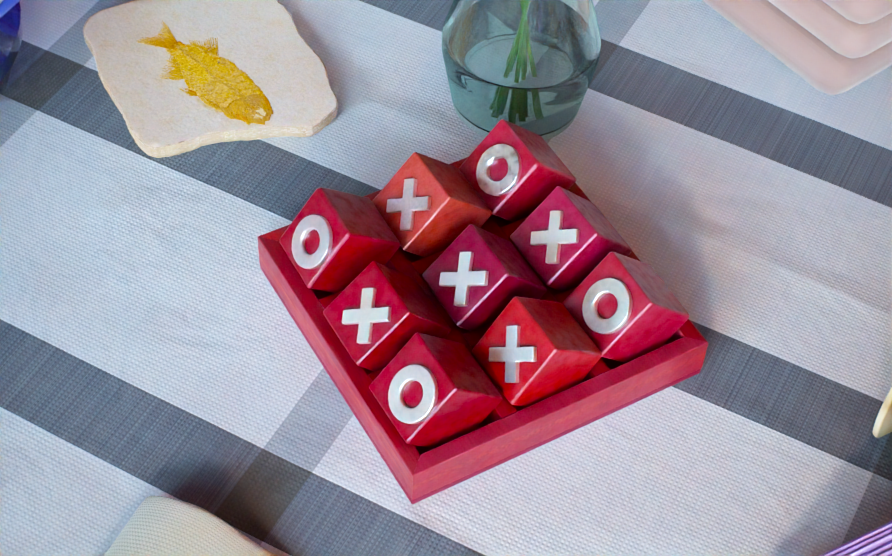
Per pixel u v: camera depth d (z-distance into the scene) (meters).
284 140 0.824
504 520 0.685
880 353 0.753
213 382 0.724
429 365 0.672
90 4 0.885
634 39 0.887
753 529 0.687
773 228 0.801
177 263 0.768
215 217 0.788
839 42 0.828
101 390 0.718
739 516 0.691
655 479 0.702
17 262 0.763
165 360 0.730
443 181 0.742
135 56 0.847
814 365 0.746
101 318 0.744
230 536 0.657
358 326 0.696
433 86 0.855
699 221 0.802
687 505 0.694
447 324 0.714
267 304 0.754
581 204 0.743
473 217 0.750
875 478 0.707
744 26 0.880
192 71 0.841
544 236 0.733
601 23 0.894
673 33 0.892
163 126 0.814
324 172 0.811
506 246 0.735
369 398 0.693
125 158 0.811
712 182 0.819
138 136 0.809
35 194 0.792
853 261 0.790
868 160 0.835
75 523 0.673
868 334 0.760
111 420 0.708
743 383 0.738
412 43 0.876
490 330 0.702
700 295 0.770
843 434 0.722
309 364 0.733
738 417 0.725
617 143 0.834
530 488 0.696
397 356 0.683
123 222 0.783
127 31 0.859
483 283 0.706
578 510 0.690
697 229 0.798
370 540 0.675
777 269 0.783
